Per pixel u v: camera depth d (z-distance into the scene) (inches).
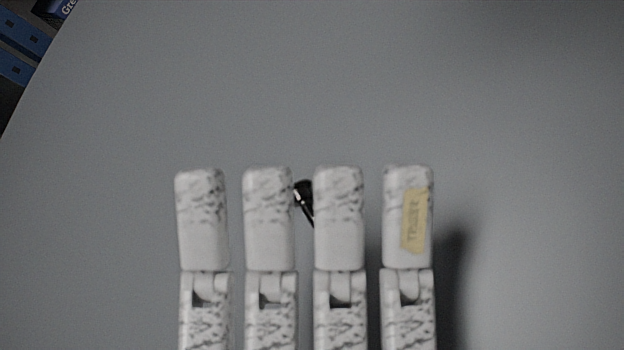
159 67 11.66
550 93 6.03
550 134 5.84
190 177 4.61
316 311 4.66
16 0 32.63
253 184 4.59
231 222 8.27
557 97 5.95
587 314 4.77
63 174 12.59
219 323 4.61
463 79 6.88
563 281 5.09
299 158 7.99
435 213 6.36
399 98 7.38
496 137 6.27
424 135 6.90
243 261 7.81
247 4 10.62
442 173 6.53
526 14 6.66
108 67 13.49
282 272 4.91
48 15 25.62
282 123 8.51
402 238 4.60
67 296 10.34
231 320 4.87
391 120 7.31
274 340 4.53
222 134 9.27
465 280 5.80
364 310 4.64
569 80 5.92
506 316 5.33
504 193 5.93
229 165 8.83
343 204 4.59
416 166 4.58
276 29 9.66
